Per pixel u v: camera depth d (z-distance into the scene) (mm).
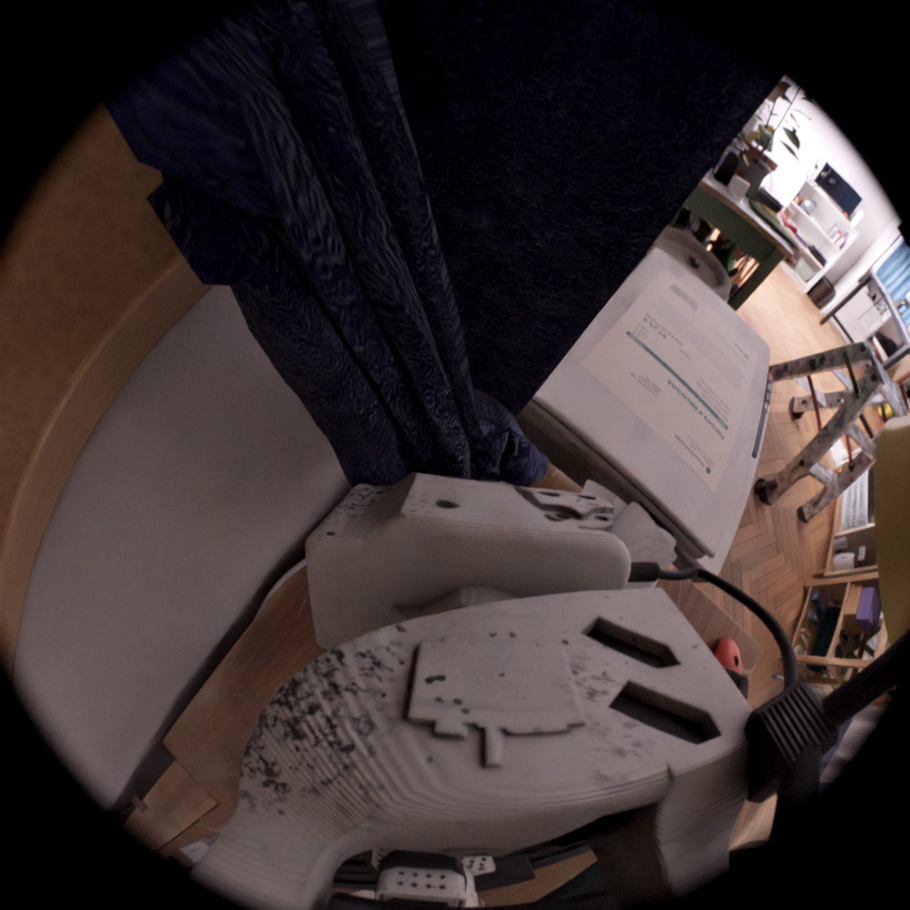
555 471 296
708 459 298
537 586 57
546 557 55
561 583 56
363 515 68
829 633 665
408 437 102
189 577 159
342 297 51
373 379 73
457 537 55
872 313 1074
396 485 81
